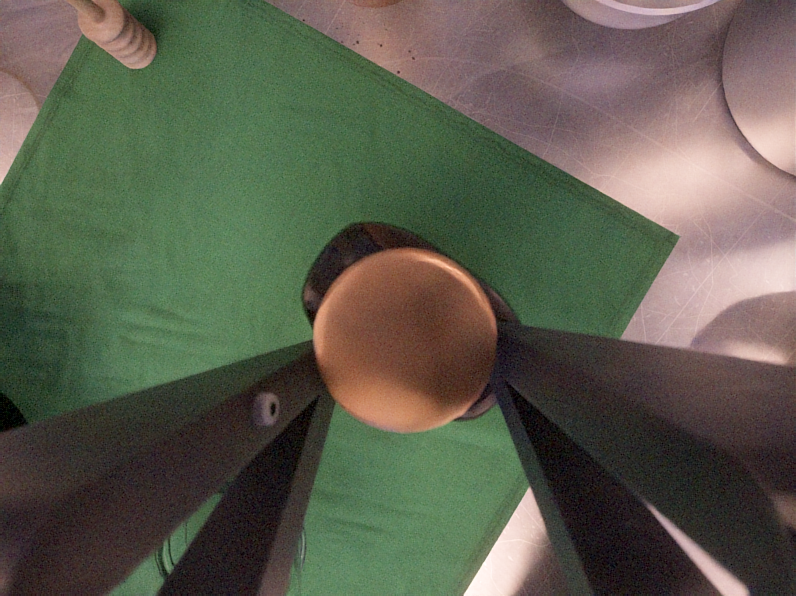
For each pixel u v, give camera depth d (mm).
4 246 223
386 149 213
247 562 64
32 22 220
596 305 210
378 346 74
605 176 210
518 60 210
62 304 222
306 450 81
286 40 213
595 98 209
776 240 207
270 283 217
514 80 210
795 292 207
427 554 218
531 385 71
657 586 57
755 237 207
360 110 213
